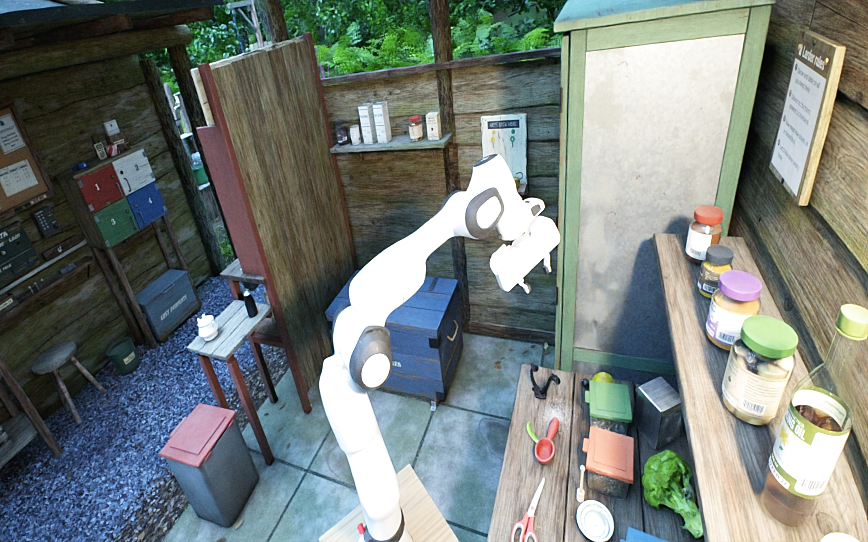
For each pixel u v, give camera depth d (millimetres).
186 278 3952
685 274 967
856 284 626
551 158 2399
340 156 2997
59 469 2792
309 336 2765
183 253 4290
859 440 581
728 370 662
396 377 2698
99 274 3538
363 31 12692
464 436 2451
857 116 639
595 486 1140
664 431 1180
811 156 719
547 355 2835
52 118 3156
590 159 1221
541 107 2308
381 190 2975
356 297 898
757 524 541
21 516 2540
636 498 1111
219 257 4588
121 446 2869
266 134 2300
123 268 3723
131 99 3710
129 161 3419
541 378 1496
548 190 2485
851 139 652
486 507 2097
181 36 3353
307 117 2627
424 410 2655
